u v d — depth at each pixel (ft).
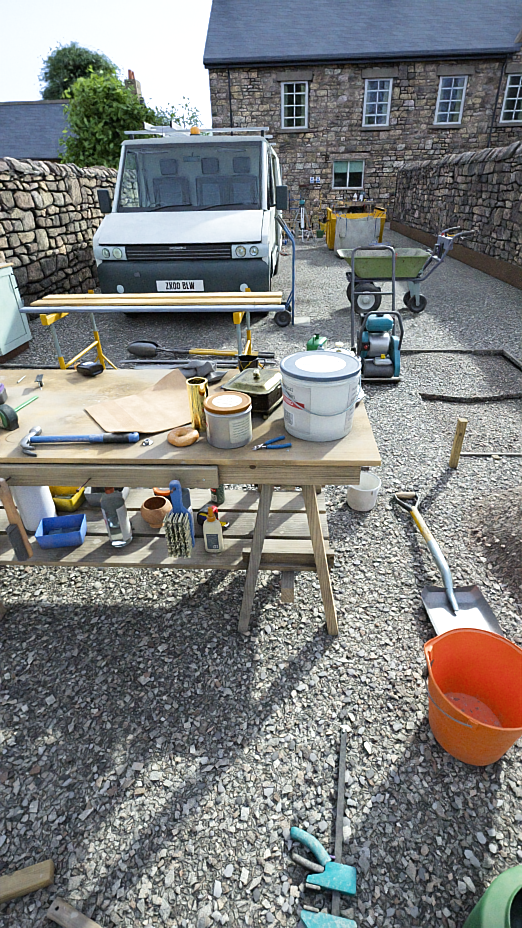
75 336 16.935
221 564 5.227
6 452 4.193
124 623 5.676
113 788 4.118
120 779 4.185
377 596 5.999
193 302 10.429
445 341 15.534
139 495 6.433
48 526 5.717
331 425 4.159
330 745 4.429
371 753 4.343
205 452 4.122
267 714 4.689
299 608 5.856
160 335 16.844
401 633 5.504
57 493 6.437
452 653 4.606
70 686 4.975
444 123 58.379
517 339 15.543
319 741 4.460
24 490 5.486
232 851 3.729
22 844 3.806
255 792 4.092
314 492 4.446
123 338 16.564
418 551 6.717
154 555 5.376
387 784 4.102
